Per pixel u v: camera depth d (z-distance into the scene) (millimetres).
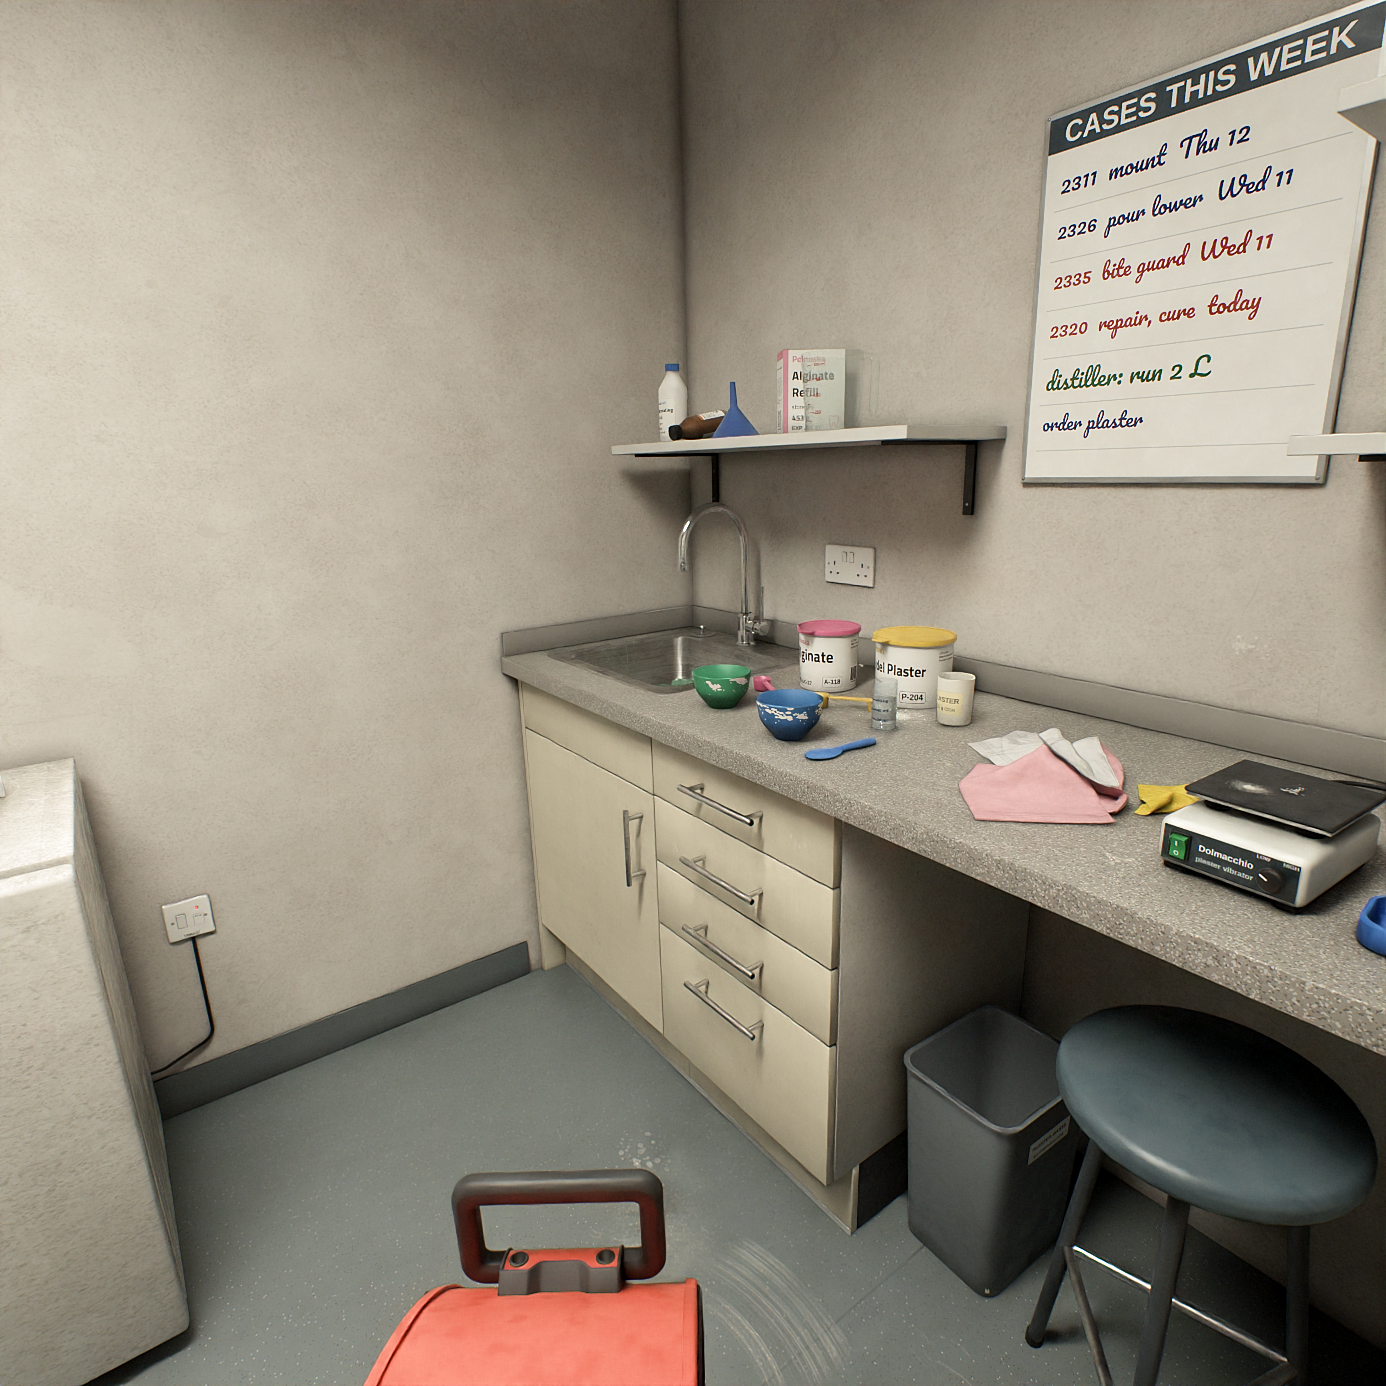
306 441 1680
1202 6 1128
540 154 1848
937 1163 1362
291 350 1632
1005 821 1028
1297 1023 1261
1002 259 1429
